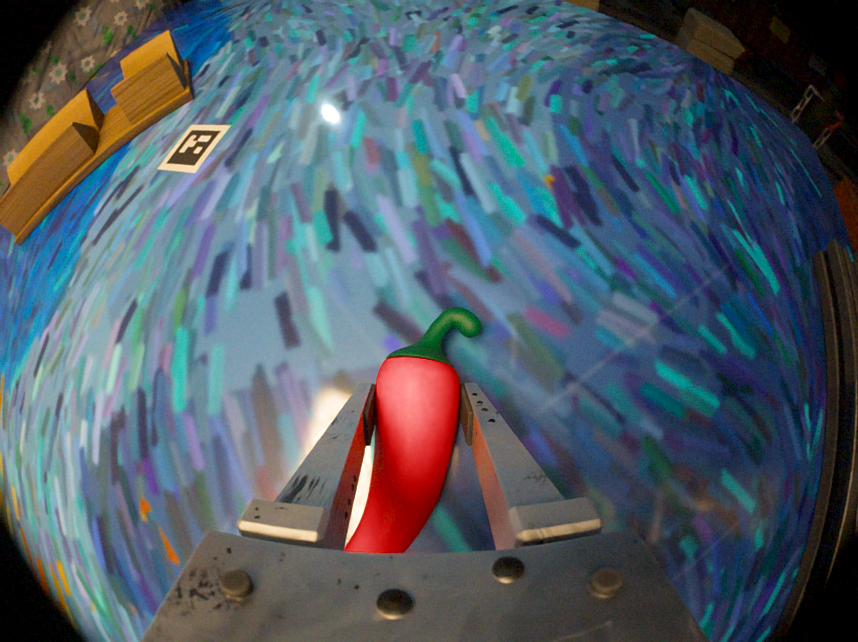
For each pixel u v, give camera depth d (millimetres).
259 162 242
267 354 193
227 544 55
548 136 253
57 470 153
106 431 170
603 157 248
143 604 129
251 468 171
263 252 215
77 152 224
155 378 185
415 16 328
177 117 272
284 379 188
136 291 205
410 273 210
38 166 191
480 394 159
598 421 182
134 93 228
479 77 279
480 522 164
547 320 202
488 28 319
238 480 168
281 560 54
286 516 71
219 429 177
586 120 263
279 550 56
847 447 134
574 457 176
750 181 256
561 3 369
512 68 287
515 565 54
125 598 127
